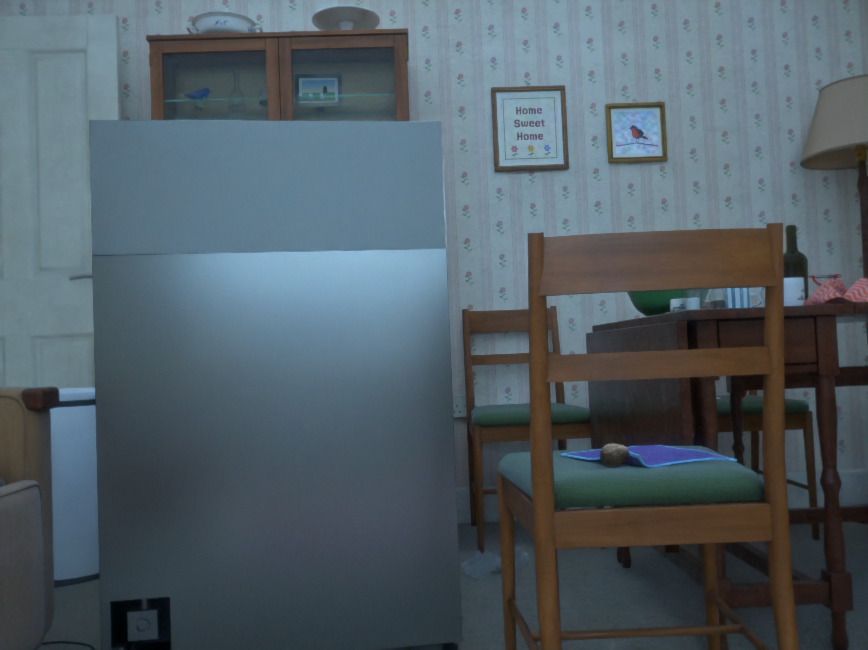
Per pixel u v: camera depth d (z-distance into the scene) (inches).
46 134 115.15
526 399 122.43
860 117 109.93
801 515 85.03
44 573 63.15
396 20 124.17
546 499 45.85
